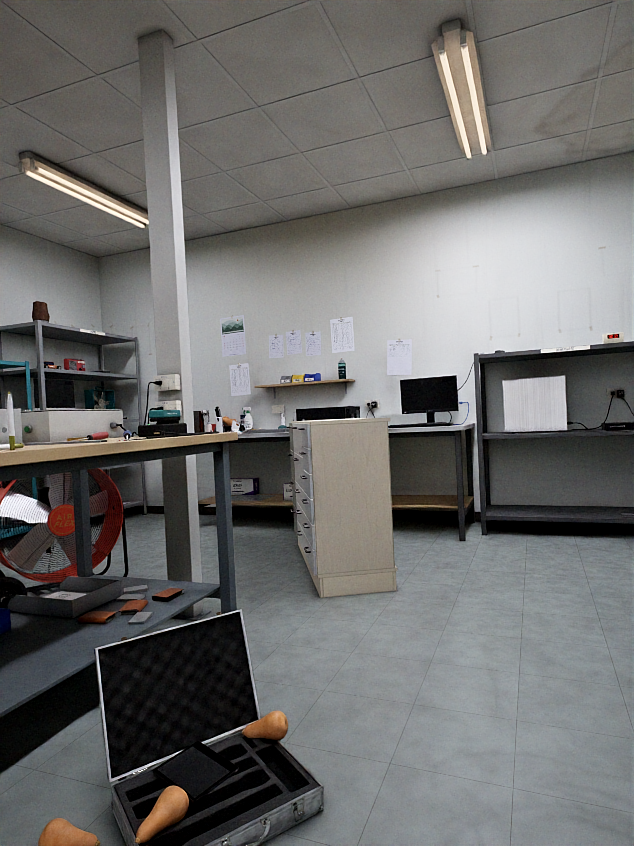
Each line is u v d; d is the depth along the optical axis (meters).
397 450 4.652
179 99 3.037
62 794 1.372
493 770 1.379
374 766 1.415
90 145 3.486
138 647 1.426
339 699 1.753
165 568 3.446
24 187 4.043
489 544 3.655
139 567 3.503
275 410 5.035
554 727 1.550
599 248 4.046
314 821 1.235
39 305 4.544
